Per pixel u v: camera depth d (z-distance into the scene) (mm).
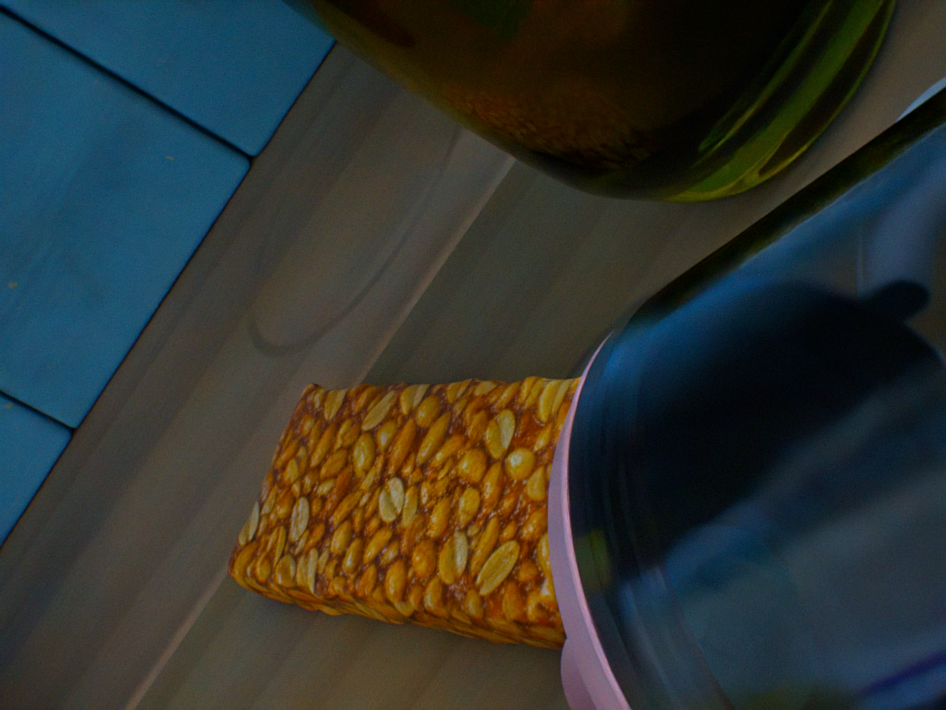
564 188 392
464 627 327
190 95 539
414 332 417
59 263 548
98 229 547
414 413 365
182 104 540
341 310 455
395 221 454
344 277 462
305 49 543
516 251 397
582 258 373
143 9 527
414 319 420
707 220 343
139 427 530
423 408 363
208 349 514
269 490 401
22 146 532
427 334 412
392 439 367
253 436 462
